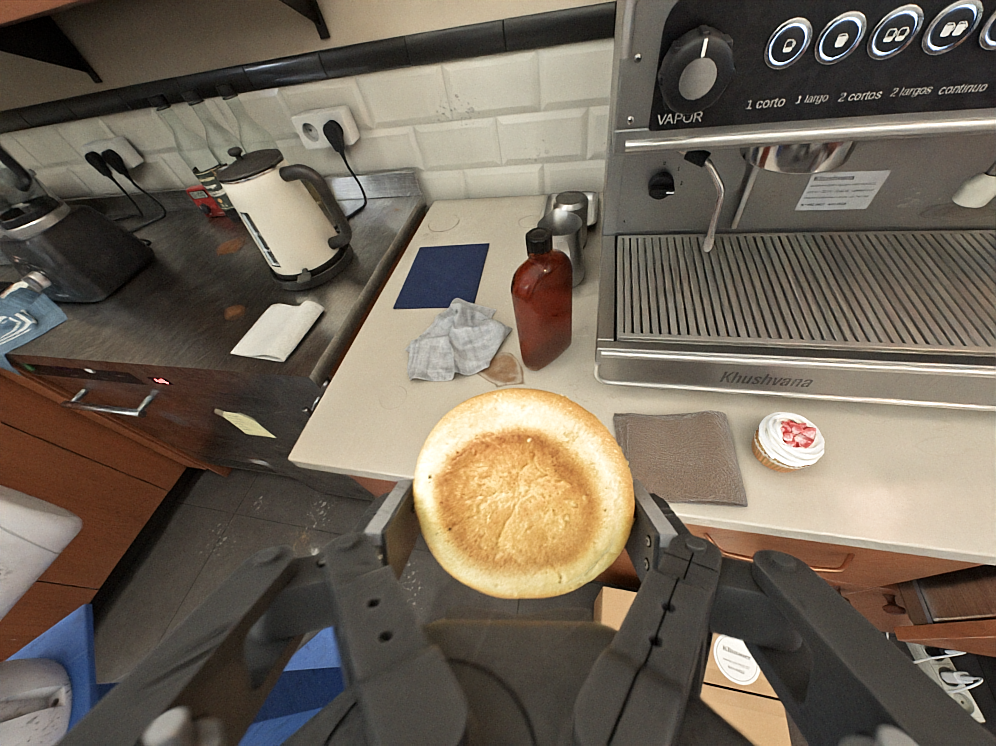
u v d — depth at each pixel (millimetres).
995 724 832
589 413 119
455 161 878
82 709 422
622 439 474
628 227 561
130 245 892
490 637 70
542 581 114
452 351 594
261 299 759
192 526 1453
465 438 119
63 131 1005
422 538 1295
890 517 381
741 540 535
